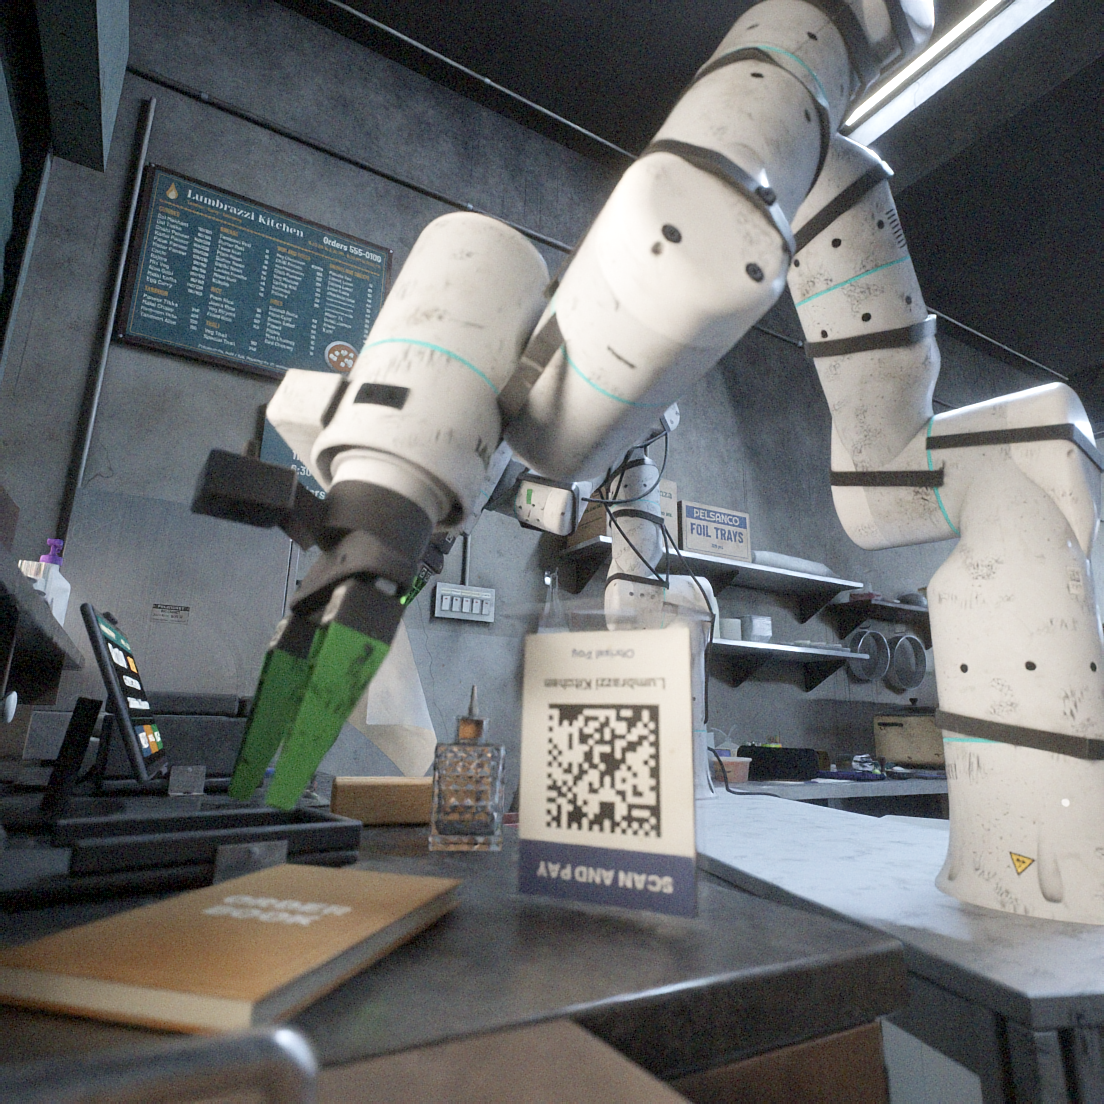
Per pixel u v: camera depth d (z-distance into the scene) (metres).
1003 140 2.908
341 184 2.403
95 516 1.421
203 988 0.219
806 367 3.534
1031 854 0.522
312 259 2.270
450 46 2.556
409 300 0.419
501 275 0.436
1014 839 0.532
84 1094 0.117
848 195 0.606
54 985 0.233
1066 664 0.545
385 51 2.581
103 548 1.417
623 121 2.853
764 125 0.405
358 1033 0.219
